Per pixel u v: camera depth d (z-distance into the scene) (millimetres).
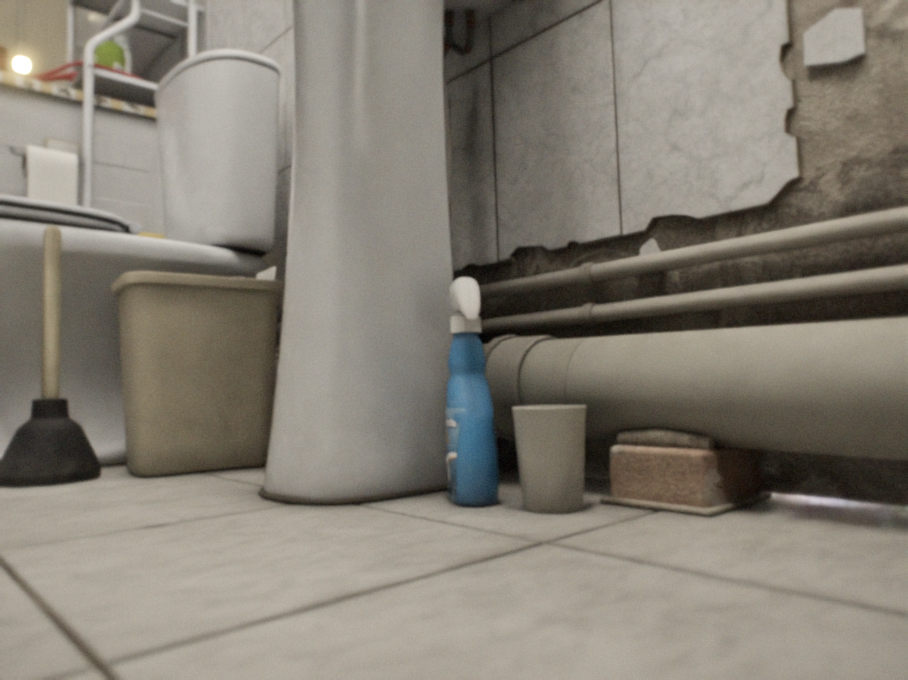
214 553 491
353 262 727
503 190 951
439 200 814
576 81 860
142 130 1692
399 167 777
